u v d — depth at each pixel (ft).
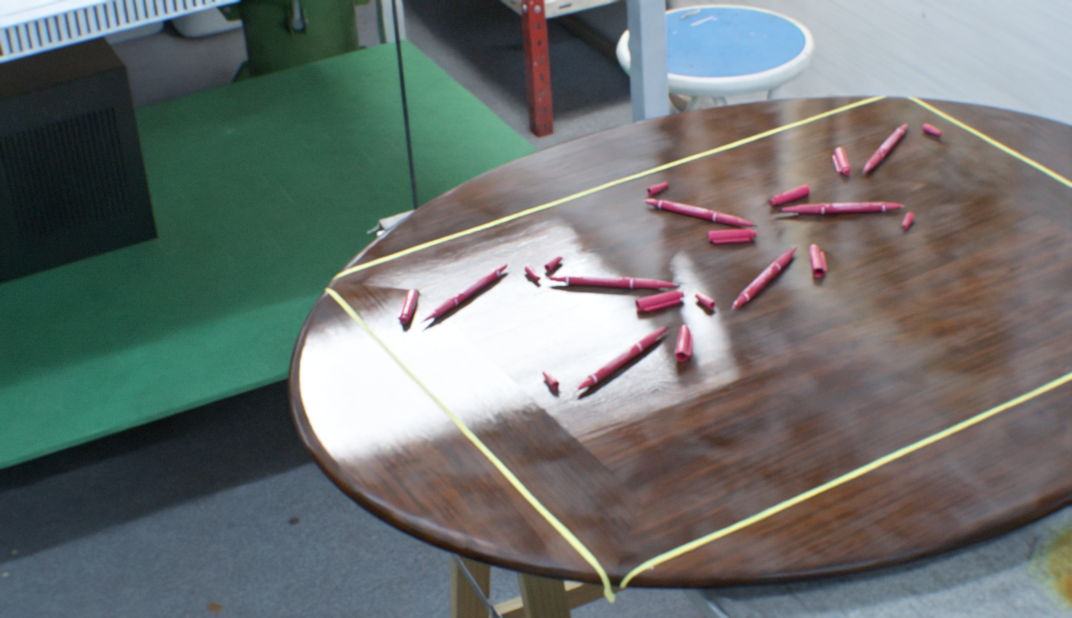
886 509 4.532
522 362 5.206
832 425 4.854
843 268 5.549
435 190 10.129
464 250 5.778
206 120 11.117
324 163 10.502
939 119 6.393
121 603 8.400
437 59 13.583
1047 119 6.354
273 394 9.850
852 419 4.872
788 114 6.488
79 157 9.407
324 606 8.319
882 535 4.445
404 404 5.058
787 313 5.348
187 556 8.682
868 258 5.592
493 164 10.359
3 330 9.114
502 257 5.726
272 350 8.804
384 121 10.936
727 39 9.842
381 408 5.048
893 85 10.163
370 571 8.520
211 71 13.673
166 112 11.261
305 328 5.436
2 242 9.416
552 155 6.312
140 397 8.514
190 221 9.995
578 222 5.891
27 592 8.497
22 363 8.832
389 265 5.724
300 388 5.156
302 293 9.252
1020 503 4.515
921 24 9.732
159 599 8.414
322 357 5.289
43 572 8.623
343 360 5.269
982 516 4.481
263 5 11.915
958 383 4.986
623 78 13.093
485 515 4.611
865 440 4.787
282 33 11.990
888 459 4.707
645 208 5.946
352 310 5.504
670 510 4.584
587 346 5.258
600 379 5.094
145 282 9.446
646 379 5.095
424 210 6.023
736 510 4.568
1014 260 5.533
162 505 9.043
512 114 12.682
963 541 4.428
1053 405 4.867
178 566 8.620
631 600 8.241
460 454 4.842
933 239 5.670
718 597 4.494
